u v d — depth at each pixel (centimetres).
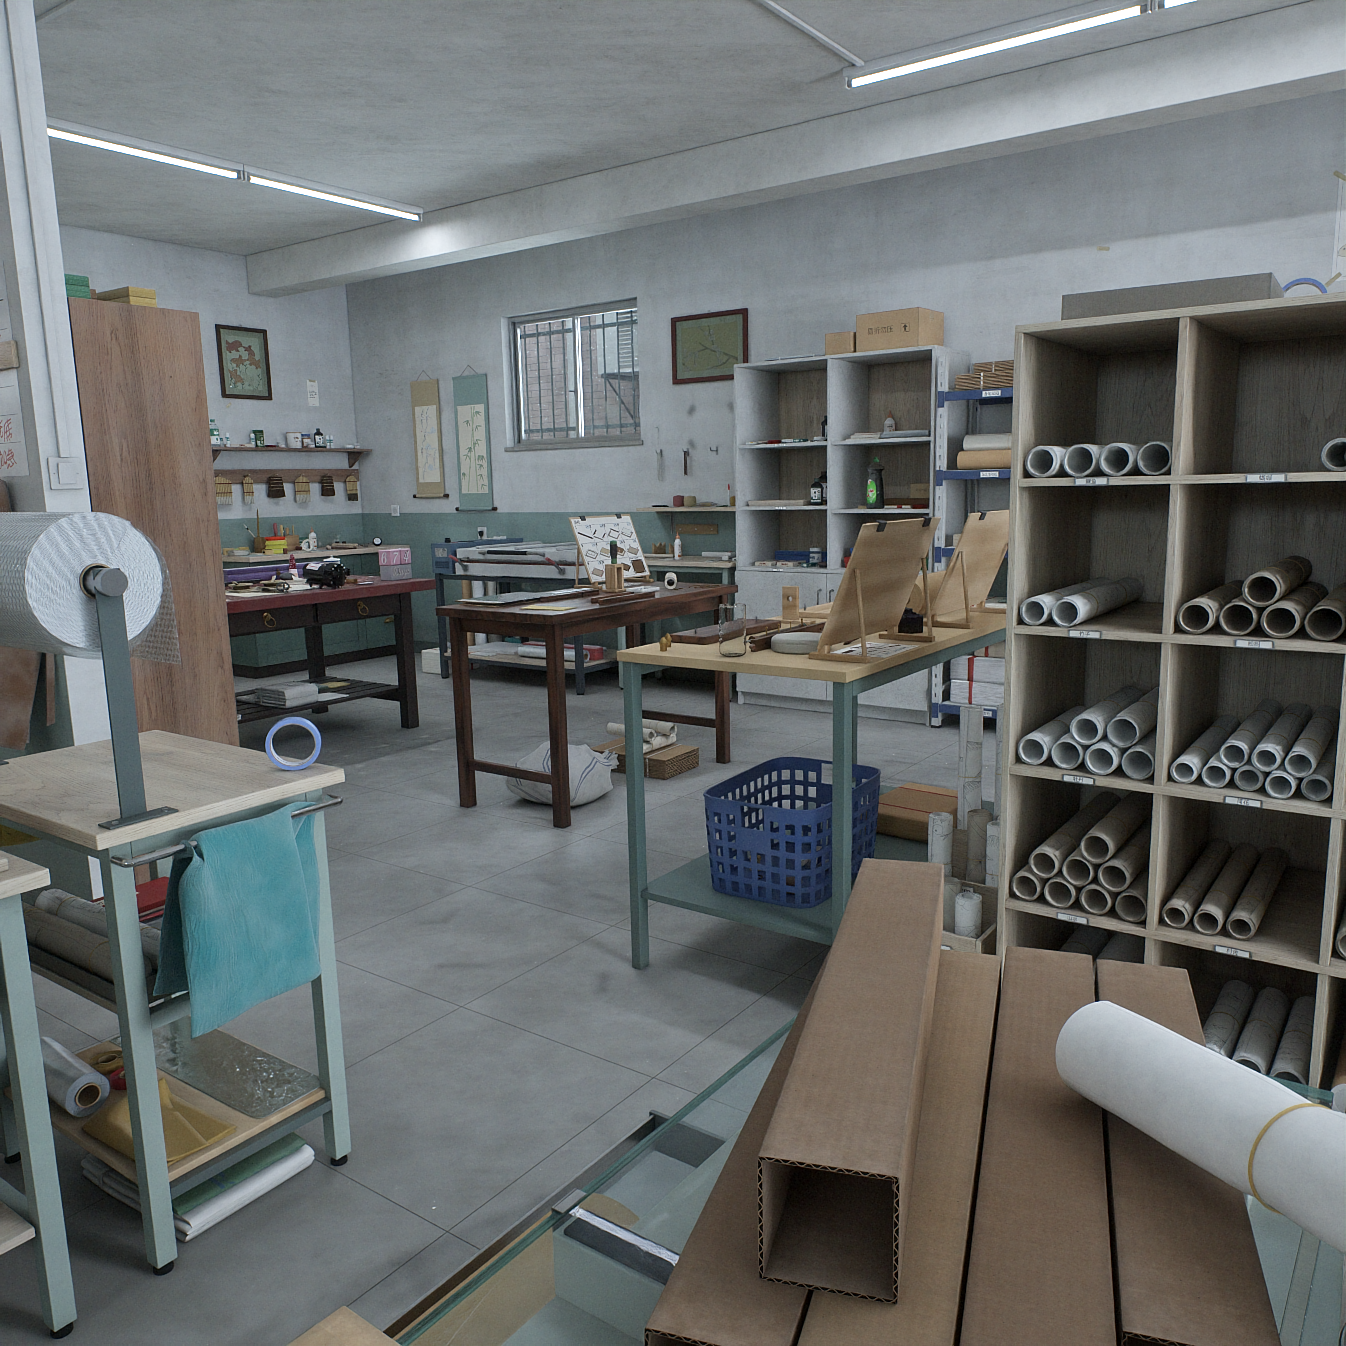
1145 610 237.2
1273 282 195.2
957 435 568.5
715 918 324.5
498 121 506.0
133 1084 174.9
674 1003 272.1
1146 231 515.7
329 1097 206.6
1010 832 226.7
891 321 555.9
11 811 178.9
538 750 450.7
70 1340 167.8
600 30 407.4
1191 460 202.9
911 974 72.3
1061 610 218.4
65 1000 281.4
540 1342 67.6
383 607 569.4
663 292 678.8
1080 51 438.4
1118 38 426.2
